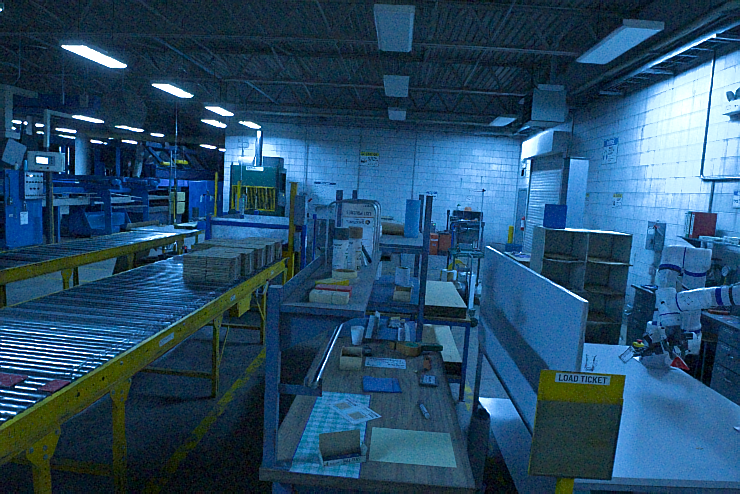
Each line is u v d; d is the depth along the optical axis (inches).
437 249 549.51
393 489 60.43
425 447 68.98
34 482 76.89
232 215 299.90
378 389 87.79
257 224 263.67
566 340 78.01
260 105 595.58
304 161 597.00
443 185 593.29
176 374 159.25
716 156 212.38
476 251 346.01
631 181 294.03
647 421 96.19
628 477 75.63
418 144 589.62
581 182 273.79
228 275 180.45
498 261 128.80
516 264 111.06
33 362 93.00
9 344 102.21
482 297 146.13
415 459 65.65
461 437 72.51
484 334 139.76
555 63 351.20
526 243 519.72
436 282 212.50
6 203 350.65
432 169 591.95
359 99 587.80
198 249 229.72
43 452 77.35
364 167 596.53
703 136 222.88
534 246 239.48
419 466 64.03
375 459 65.07
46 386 83.00
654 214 264.33
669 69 250.00
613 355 138.37
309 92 590.37
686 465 79.67
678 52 221.22
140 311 135.11
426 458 66.06
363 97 587.26
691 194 230.33
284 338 60.00
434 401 84.82
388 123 588.95
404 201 598.24
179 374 159.18
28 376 87.05
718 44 205.93
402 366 100.94
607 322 226.86
